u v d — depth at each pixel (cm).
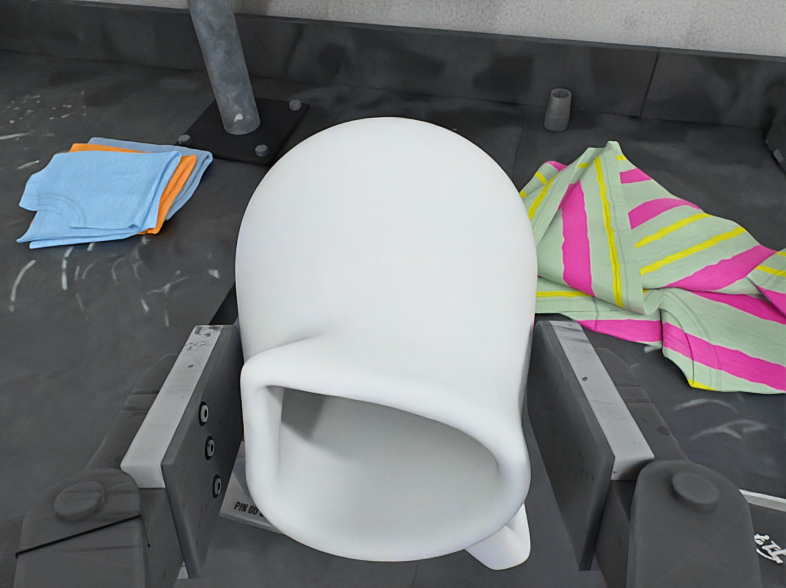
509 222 11.0
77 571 6.0
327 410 12.7
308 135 78.6
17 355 55.9
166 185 68.3
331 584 41.0
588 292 55.8
